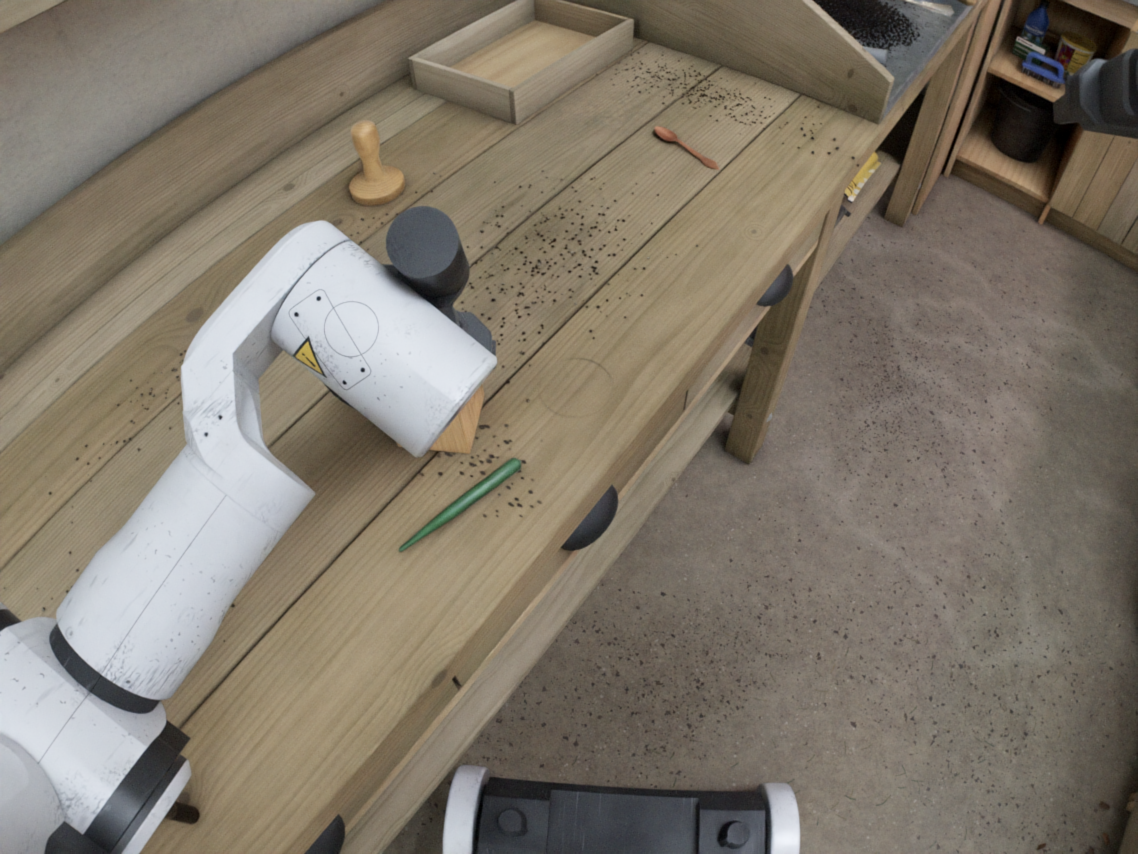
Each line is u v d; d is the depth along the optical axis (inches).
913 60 43.67
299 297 12.66
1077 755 49.19
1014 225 87.05
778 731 52.33
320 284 12.70
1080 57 76.19
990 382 71.48
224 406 12.04
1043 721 51.17
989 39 92.09
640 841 41.56
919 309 77.50
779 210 33.62
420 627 22.20
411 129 38.12
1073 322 76.86
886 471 65.43
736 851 40.29
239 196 35.23
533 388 27.53
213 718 20.32
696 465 66.12
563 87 39.62
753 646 56.33
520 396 27.32
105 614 10.99
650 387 27.50
